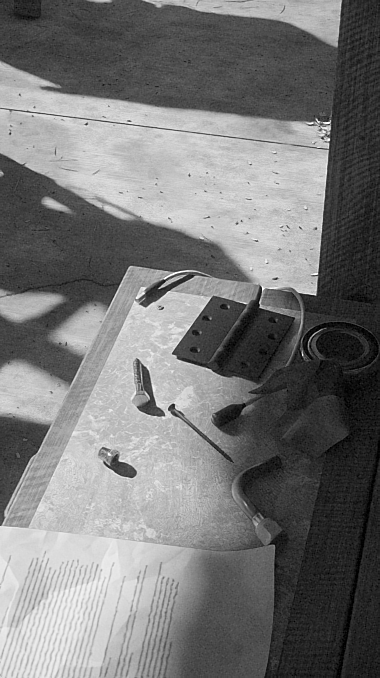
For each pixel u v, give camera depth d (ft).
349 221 4.582
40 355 8.616
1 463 7.768
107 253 9.609
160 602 3.427
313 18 13.081
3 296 9.162
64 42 12.608
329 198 4.540
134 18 13.075
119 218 10.004
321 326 4.277
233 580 3.486
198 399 4.104
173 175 10.537
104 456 3.834
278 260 9.537
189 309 4.496
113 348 4.317
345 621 3.387
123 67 12.160
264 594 3.425
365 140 4.349
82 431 3.980
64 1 13.422
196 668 3.254
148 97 11.661
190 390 4.140
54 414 8.131
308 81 11.927
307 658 3.286
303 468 3.848
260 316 4.432
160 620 3.378
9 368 8.504
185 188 10.371
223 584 3.478
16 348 8.677
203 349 4.282
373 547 3.595
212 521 3.671
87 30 12.836
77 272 9.407
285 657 3.288
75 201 10.207
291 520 3.674
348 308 4.508
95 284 9.284
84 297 9.154
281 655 3.293
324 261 4.727
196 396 4.116
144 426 3.999
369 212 4.535
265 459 3.879
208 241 9.743
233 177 10.512
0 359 8.581
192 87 11.824
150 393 4.128
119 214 10.051
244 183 10.435
